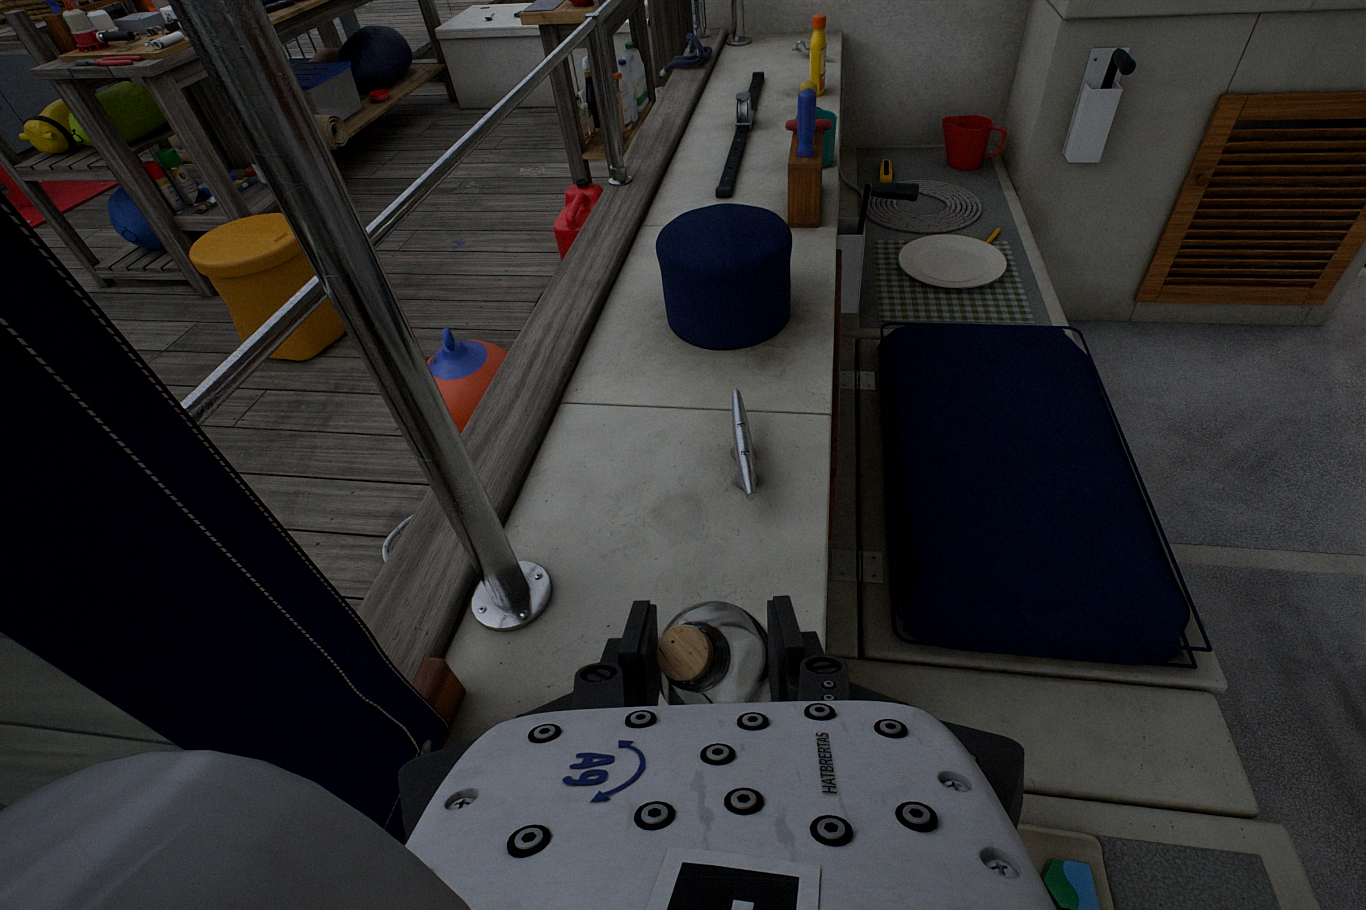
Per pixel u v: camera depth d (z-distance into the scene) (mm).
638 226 1253
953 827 102
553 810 106
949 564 1023
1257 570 1566
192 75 2297
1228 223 1993
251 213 2567
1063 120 1873
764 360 944
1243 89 1765
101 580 287
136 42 2270
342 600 432
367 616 660
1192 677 941
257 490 1958
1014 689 944
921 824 101
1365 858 1154
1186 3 1639
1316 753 1278
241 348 489
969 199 1992
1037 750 885
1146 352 2153
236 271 2152
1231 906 753
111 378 287
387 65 3862
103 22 2274
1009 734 901
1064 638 932
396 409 487
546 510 770
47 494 265
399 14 6400
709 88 1799
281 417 2192
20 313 253
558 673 626
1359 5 1598
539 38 3948
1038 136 1910
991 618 959
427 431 504
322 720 423
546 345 968
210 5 314
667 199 1331
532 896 89
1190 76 1760
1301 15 1642
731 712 138
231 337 2552
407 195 667
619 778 114
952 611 971
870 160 2248
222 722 351
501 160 3643
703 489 778
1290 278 2191
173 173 2566
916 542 1058
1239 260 2060
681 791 109
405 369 467
